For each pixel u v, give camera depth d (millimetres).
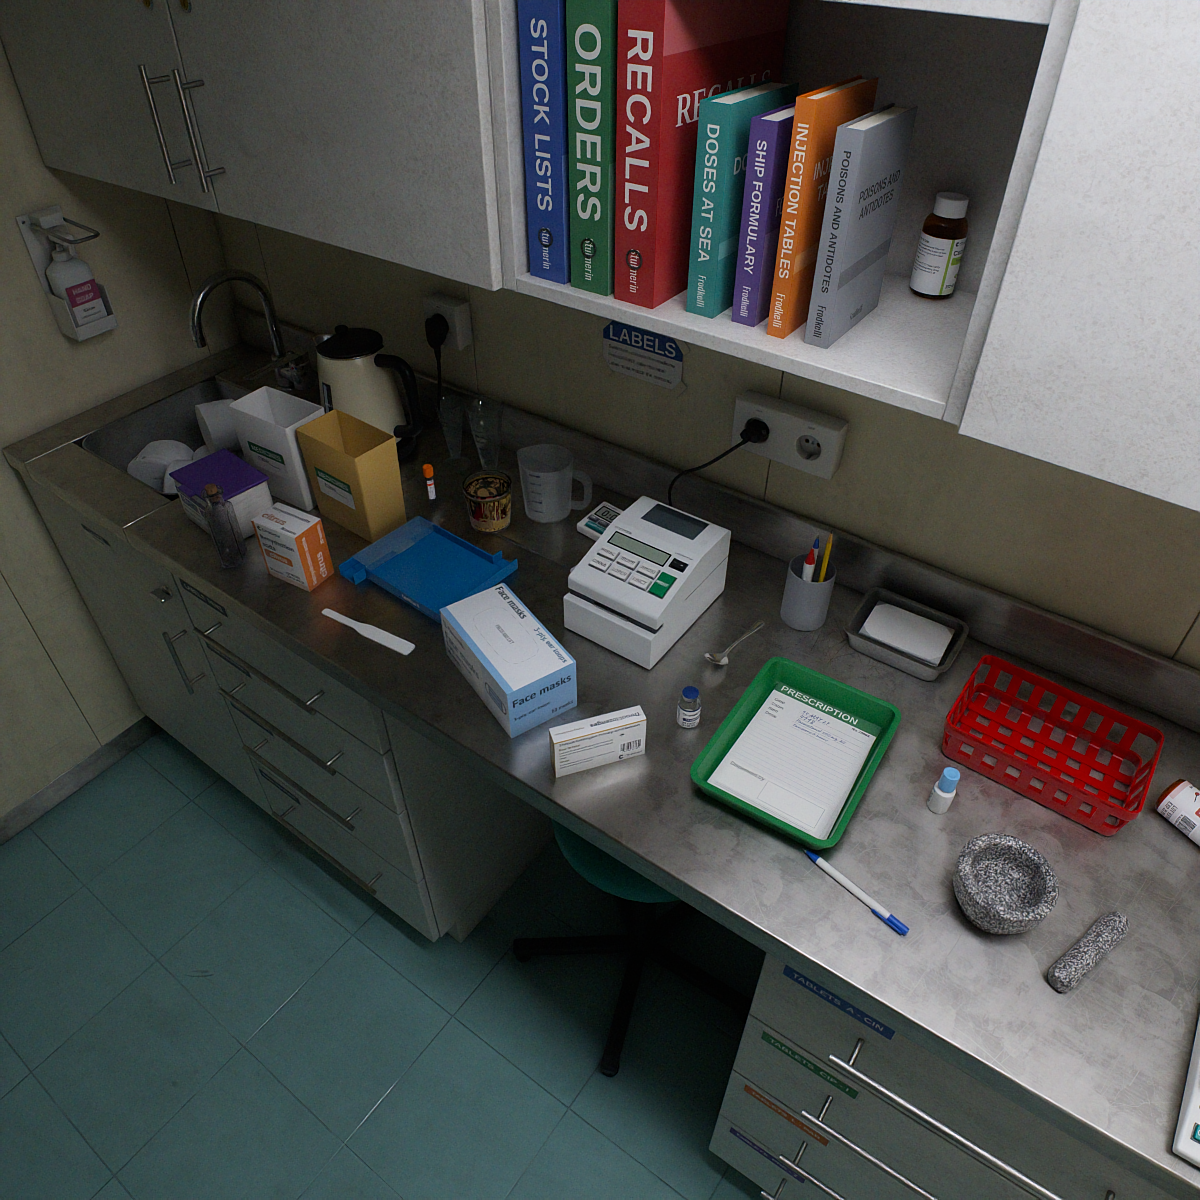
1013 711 1145
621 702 1157
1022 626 1189
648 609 1159
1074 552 1104
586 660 1216
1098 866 964
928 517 1206
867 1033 919
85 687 2020
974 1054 809
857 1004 878
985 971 872
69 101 1354
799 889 946
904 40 896
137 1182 1460
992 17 617
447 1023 1694
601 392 1447
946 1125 862
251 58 1054
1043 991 855
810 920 918
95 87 1289
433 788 1475
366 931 1840
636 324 954
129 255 1718
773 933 907
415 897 1616
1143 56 552
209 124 1173
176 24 1102
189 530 1445
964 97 893
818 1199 1267
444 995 1735
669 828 1007
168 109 1210
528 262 1029
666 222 904
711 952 1809
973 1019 835
